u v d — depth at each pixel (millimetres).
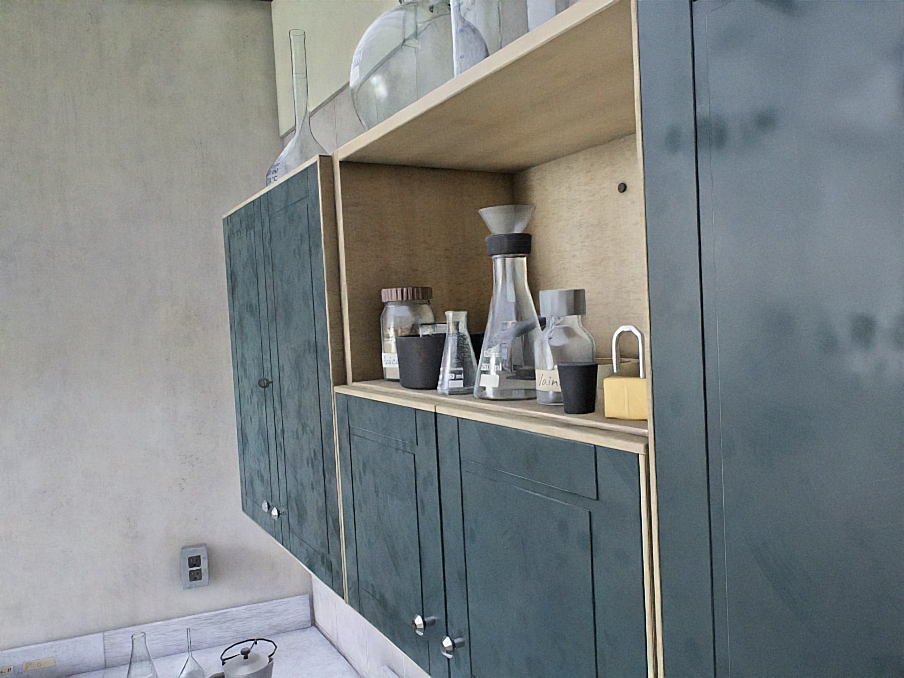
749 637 393
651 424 446
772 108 359
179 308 1943
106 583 1899
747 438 385
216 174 1967
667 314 428
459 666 686
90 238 1864
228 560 2005
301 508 1089
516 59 576
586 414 559
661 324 433
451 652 660
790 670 372
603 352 925
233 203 1985
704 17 392
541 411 587
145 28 1896
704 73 394
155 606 1942
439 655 721
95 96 1860
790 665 372
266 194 1133
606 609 495
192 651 1962
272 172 1367
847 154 328
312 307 981
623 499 472
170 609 1956
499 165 1002
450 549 685
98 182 1867
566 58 580
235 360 1394
